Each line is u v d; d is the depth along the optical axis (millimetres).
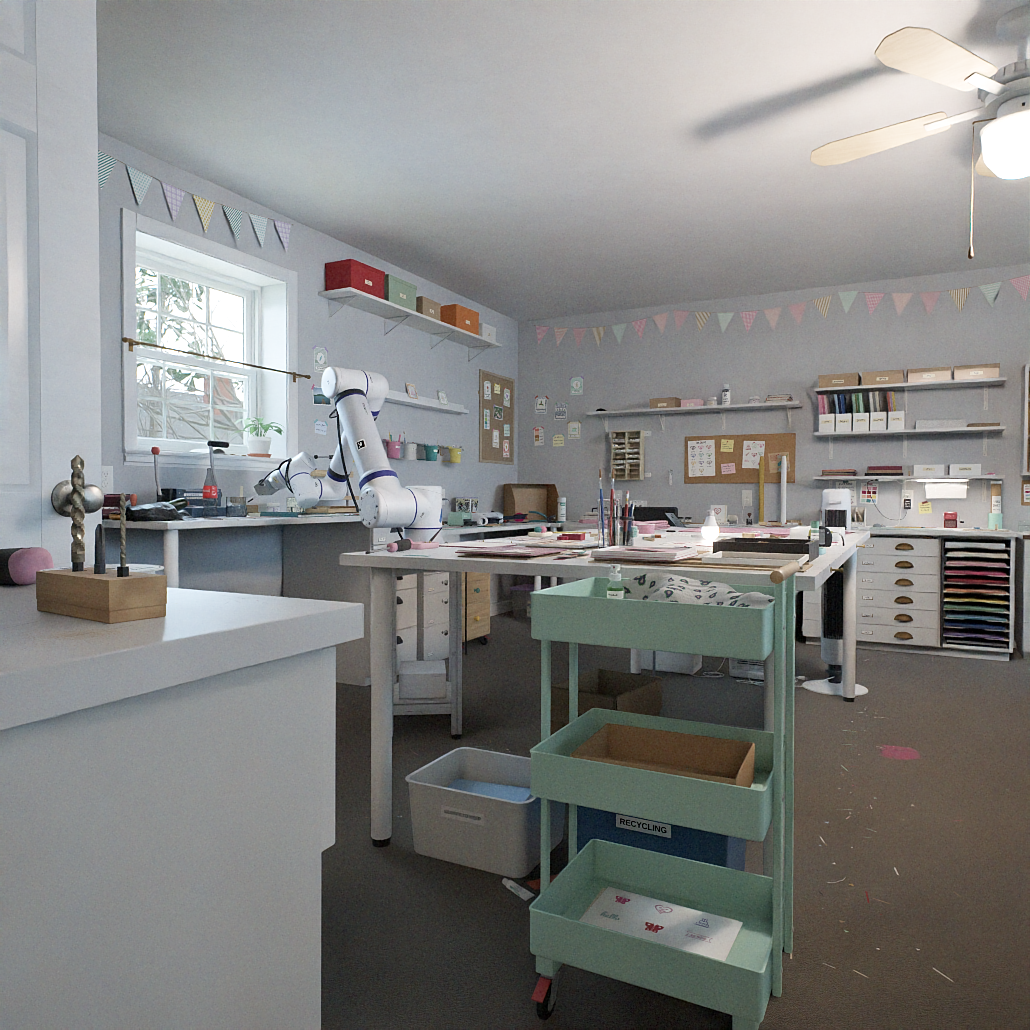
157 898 413
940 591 4657
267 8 2375
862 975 1561
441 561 1940
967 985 1534
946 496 5040
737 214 4075
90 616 472
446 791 2013
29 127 1293
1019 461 4958
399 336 5048
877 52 2155
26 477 1301
